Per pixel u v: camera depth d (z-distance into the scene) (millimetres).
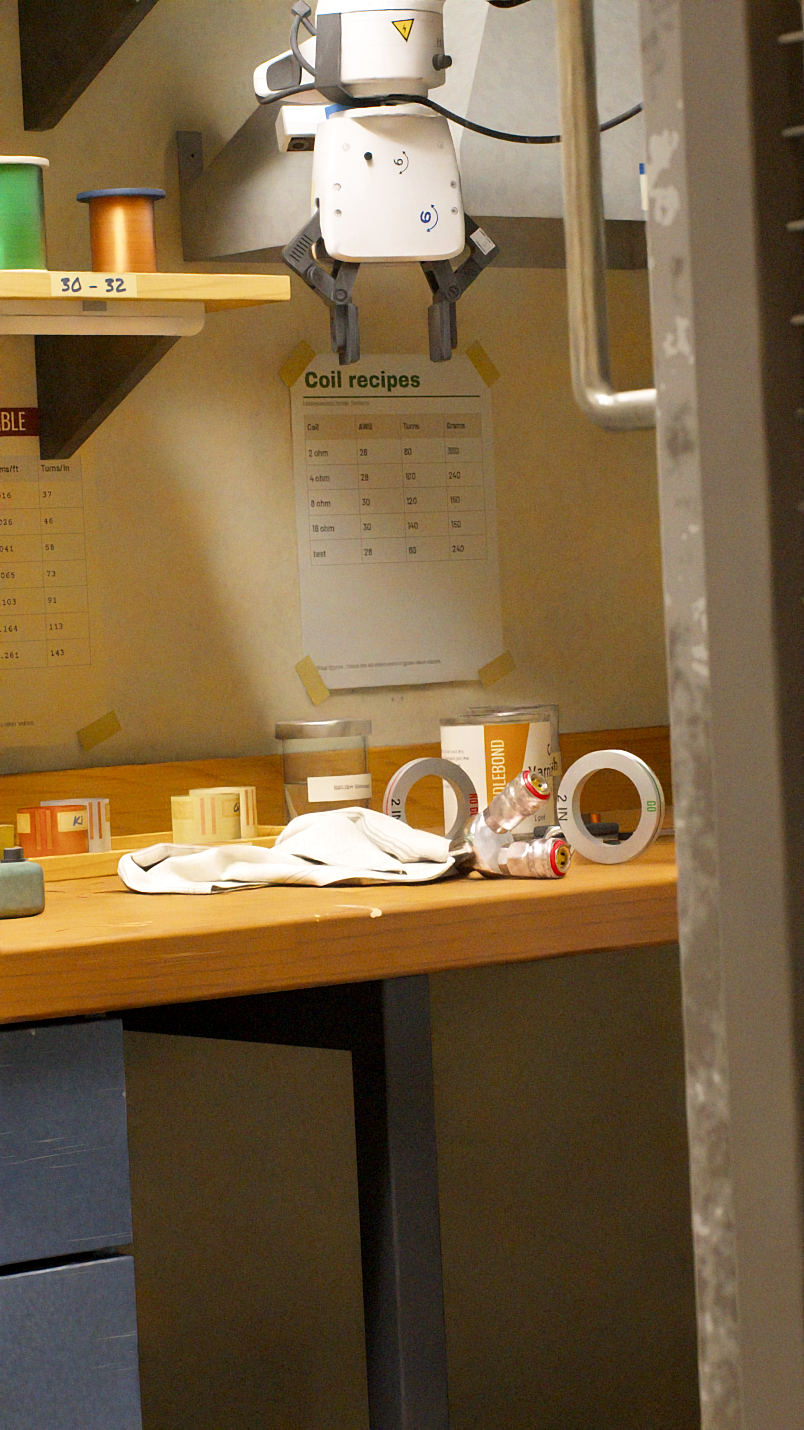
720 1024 1210
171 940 2434
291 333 3393
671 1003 3647
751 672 1186
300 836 2875
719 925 1209
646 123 1215
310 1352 3393
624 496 3619
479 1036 3509
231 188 3215
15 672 3216
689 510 1209
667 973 3645
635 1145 3619
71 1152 2397
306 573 3395
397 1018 2565
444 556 3487
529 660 3549
